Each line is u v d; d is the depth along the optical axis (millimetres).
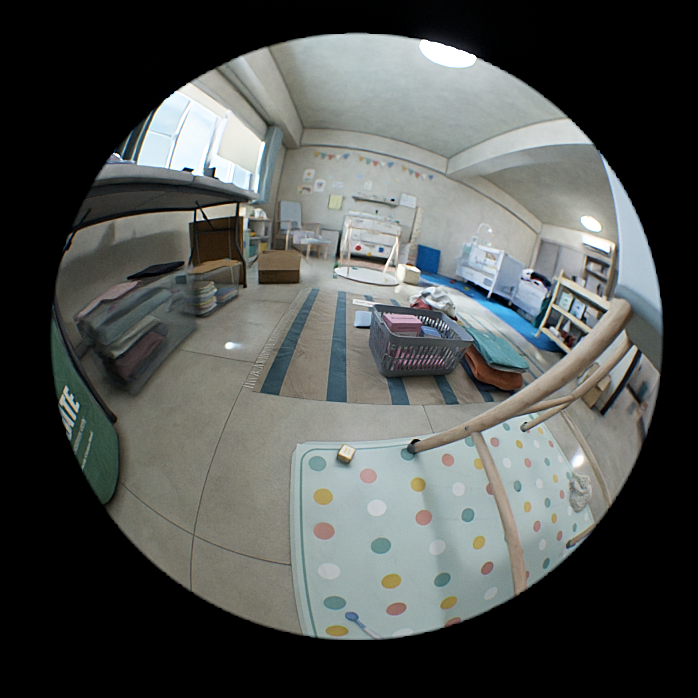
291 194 3013
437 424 516
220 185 552
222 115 540
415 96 888
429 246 3821
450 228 3580
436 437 352
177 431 303
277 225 2735
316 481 325
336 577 131
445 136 1728
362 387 614
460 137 1581
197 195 575
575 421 478
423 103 1005
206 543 109
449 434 318
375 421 506
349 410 528
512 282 2520
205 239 1044
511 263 2353
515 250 3793
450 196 3150
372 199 3095
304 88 814
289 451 379
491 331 1362
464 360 836
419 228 3580
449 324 808
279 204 2631
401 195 3176
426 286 2385
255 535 178
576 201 1073
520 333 1554
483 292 3560
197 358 555
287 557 155
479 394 652
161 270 415
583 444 181
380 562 169
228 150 1042
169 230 854
